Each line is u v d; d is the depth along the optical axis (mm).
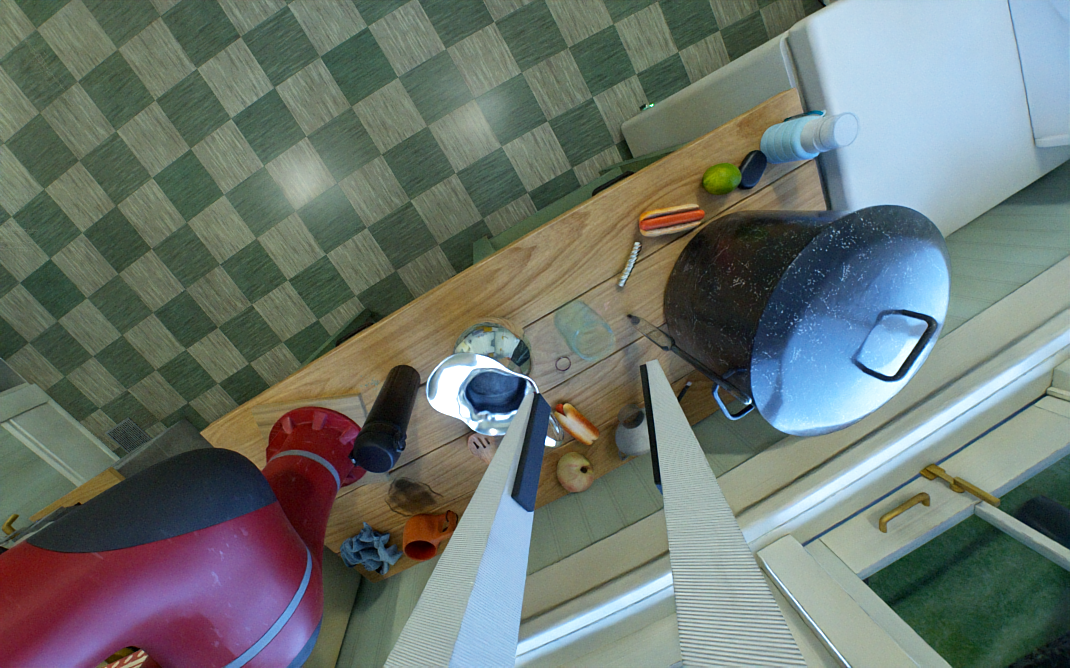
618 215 563
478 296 577
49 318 1297
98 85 1084
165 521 218
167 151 1178
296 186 1275
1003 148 608
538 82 1264
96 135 1130
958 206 636
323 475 503
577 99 1297
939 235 368
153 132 1153
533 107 1290
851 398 397
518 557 62
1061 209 650
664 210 539
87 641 169
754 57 632
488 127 1295
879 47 523
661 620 520
